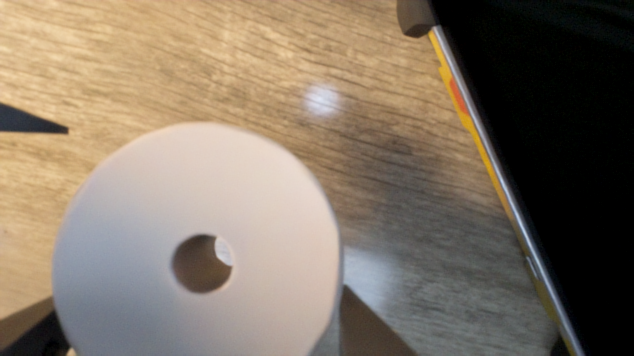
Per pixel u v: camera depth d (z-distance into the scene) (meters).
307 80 0.238
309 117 0.240
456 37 0.202
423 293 0.251
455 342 0.254
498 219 0.248
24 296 0.247
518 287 0.252
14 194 0.241
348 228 0.246
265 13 0.234
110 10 0.232
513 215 0.213
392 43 0.237
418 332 0.253
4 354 0.102
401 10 0.213
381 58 0.238
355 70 0.238
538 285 0.234
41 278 0.246
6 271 0.245
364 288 0.250
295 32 0.235
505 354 0.256
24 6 0.231
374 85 0.239
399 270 0.249
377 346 0.103
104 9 0.232
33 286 0.246
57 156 0.239
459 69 0.204
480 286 0.251
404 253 0.249
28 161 0.239
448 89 0.227
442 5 0.201
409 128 0.242
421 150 0.243
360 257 0.248
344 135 0.241
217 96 0.238
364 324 0.112
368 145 0.242
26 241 0.244
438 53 0.214
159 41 0.234
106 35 0.234
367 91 0.239
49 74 0.235
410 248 0.248
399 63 0.238
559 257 0.214
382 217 0.246
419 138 0.242
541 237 0.213
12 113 0.133
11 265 0.245
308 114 0.240
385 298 0.251
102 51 0.234
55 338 0.121
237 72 0.237
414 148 0.243
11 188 0.240
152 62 0.235
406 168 0.244
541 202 0.211
